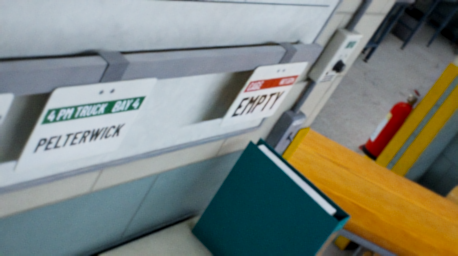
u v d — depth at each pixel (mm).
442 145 4120
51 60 853
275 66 1319
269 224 1556
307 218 1500
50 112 891
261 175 1555
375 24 1810
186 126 1341
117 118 1024
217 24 1165
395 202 2435
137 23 995
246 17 1223
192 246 1642
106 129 1023
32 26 841
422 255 2216
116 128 1043
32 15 828
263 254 1573
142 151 1276
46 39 875
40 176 1079
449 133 4005
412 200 2521
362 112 6003
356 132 5561
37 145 921
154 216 1584
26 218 1175
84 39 931
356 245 4116
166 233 1633
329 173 2359
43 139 922
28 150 914
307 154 2393
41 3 826
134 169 1349
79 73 888
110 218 1419
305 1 1356
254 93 1336
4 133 941
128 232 1536
